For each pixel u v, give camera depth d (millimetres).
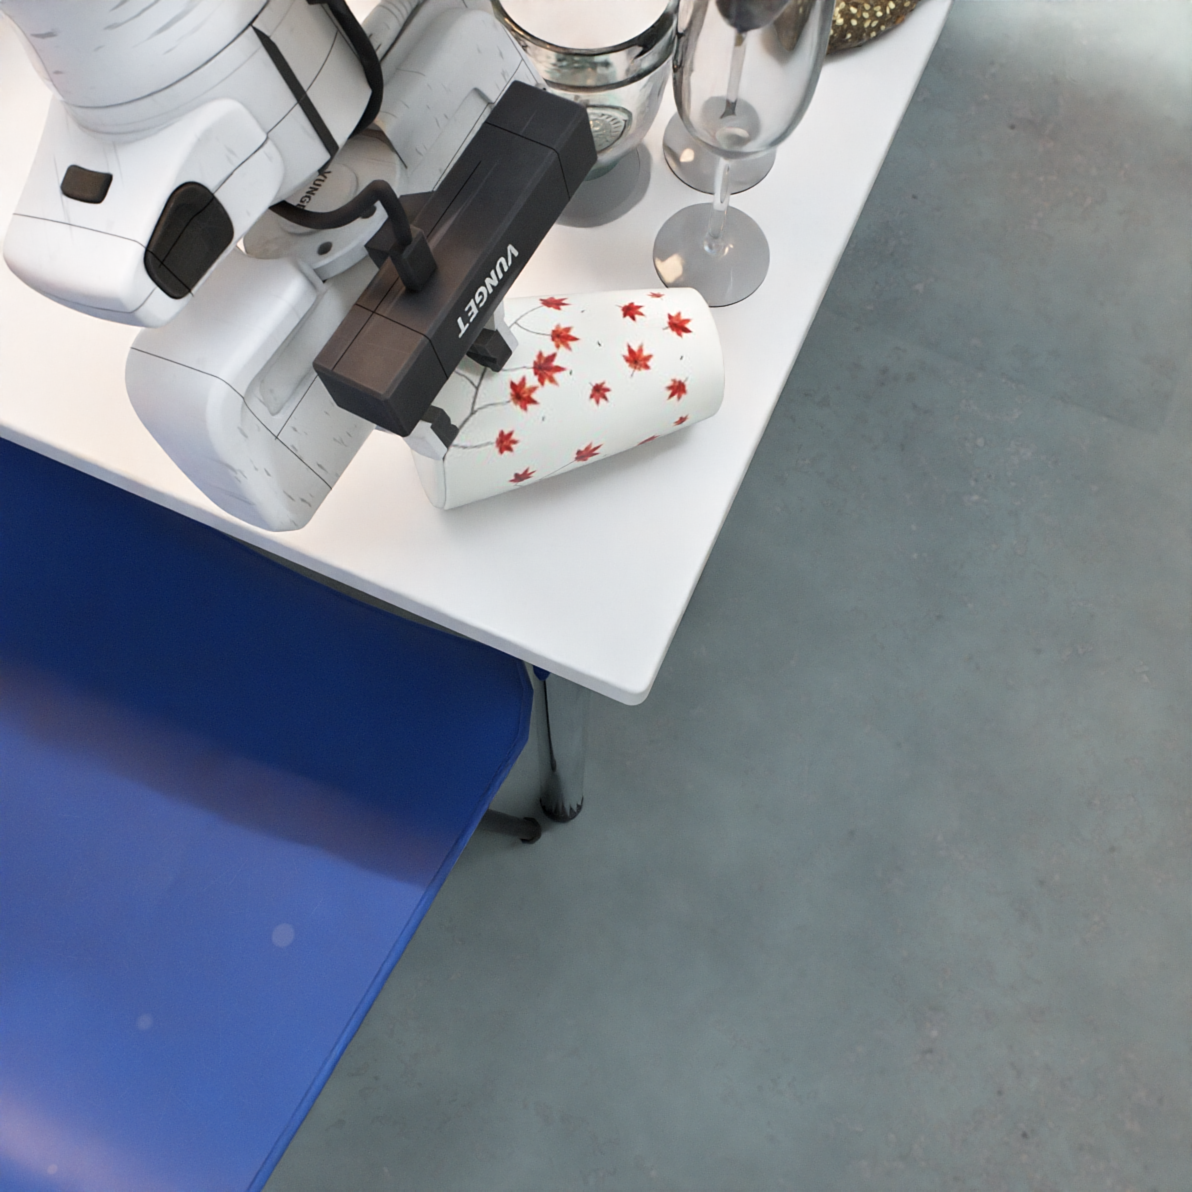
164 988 849
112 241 415
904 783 1363
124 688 910
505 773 870
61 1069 836
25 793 890
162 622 923
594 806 1347
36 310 682
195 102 410
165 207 413
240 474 475
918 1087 1275
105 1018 845
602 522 656
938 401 1496
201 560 941
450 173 468
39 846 881
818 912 1322
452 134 513
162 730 902
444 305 448
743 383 681
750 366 684
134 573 933
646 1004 1291
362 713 898
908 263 1549
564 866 1328
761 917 1318
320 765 888
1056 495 1465
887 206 1571
